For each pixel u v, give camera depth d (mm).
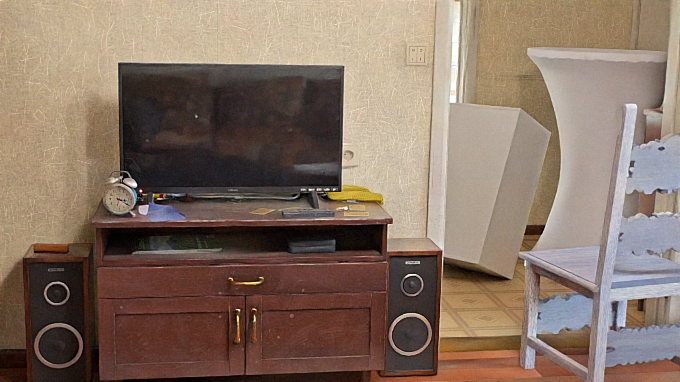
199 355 3058
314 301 3077
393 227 3511
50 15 3178
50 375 3179
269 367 3096
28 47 3187
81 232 3332
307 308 3078
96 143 3282
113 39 3225
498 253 4508
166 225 2933
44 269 3108
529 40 5408
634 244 3016
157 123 3074
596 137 4617
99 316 2974
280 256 3068
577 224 4723
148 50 3250
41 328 3144
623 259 3343
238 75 3086
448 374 3407
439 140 3461
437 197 3501
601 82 4474
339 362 3131
